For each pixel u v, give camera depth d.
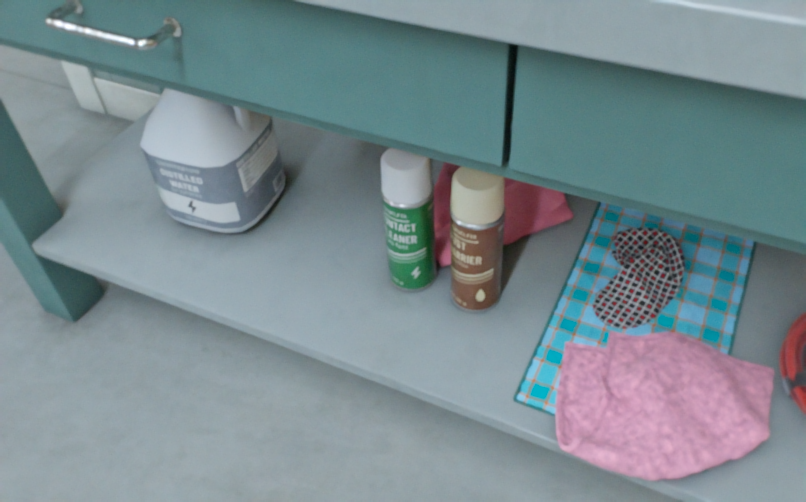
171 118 0.952
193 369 1.114
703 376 0.816
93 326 1.183
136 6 0.624
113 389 1.095
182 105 0.944
